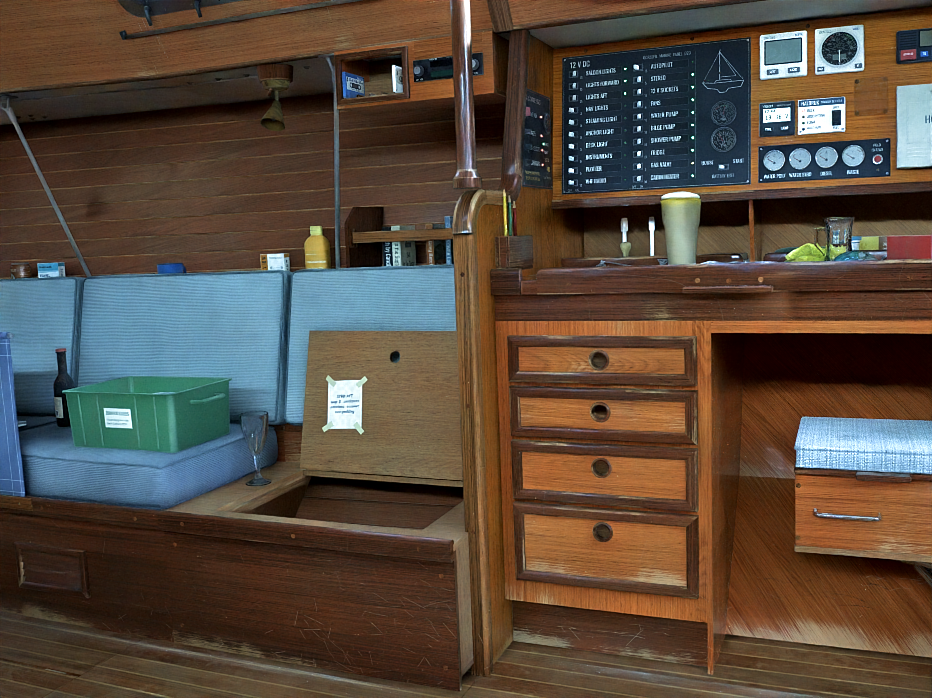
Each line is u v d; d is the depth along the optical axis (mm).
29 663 2074
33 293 2883
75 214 3169
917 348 2259
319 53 2325
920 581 2027
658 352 1839
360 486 2645
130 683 1964
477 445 1878
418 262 2812
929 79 2021
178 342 2680
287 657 2035
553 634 2062
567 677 1921
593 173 2315
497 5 2092
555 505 1968
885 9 2054
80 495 2233
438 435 2334
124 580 2196
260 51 2378
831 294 1713
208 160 3050
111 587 2215
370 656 1949
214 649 2114
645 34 2244
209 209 3043
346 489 2650
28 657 2106
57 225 3184
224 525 2036
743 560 2184
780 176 2142
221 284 2657
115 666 2047
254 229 3001
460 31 1808
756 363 2396
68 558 2253
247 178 3012
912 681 1831
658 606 1918
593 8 2040
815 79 2114
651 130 2259
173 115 3088
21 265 3110
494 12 2105
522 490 1984
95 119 3167
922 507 1749
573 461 1937
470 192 1877
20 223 3222
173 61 2483
